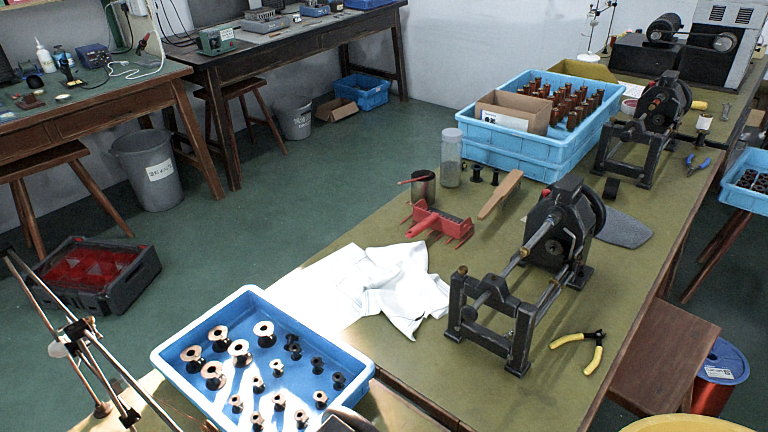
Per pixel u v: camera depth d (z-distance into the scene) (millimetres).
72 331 528
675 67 2120
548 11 3006
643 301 1052
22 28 2410
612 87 1713
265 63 2808
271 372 923
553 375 906
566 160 1418
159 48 2581
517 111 1437
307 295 1108
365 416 852
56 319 2088
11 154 1986
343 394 817
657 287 1088
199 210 2753
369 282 1073
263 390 889
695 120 1765
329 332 1015
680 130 1703
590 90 1767
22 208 2387
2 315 2122
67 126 2112
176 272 2313
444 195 1435
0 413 1717
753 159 1877
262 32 2838
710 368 1431
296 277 1160
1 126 1897
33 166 2158
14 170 2132
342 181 2955
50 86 2256
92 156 2877
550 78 1841
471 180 1495
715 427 817
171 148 2692
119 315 2090
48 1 2251
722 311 1972
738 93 1940
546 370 916
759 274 2141
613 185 1341
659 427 825
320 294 1109
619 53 2174
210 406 808
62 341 771
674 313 1294
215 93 2610
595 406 852
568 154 1439
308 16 3201
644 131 1358
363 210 2685
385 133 3492
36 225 2246
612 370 912
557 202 996
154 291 2210
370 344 985
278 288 1133
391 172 3022
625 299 1059
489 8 3242
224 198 2849
